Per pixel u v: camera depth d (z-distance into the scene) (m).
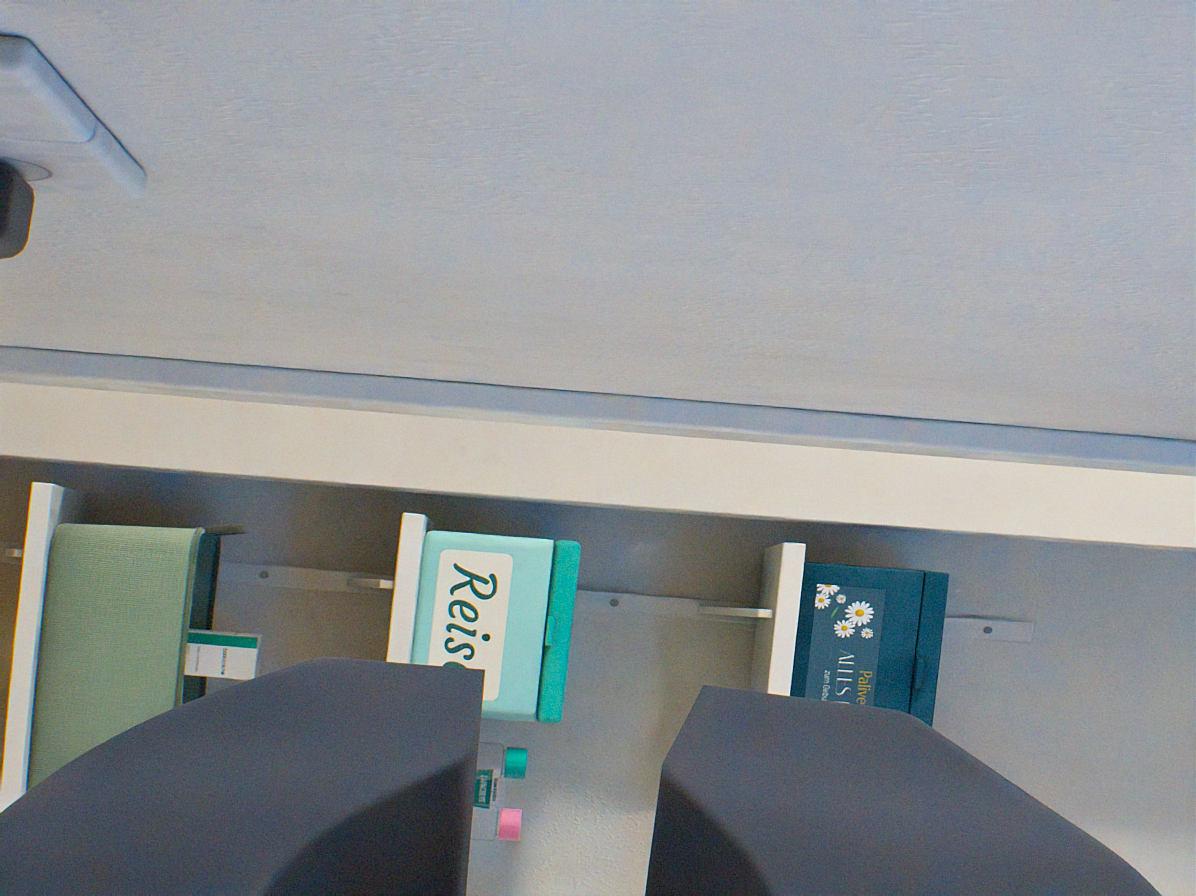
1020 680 2.450
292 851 0.148
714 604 2.408
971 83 0.492
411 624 2.188
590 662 2.401
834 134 0.554
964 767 0.181
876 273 0.768
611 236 0.728
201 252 0.820
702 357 1.052
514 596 2.231
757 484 2.265
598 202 0.668
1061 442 1.281
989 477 2.290
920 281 0.779
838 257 0.740
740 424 1.262
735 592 2.424
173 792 0.154
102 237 0.798
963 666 2.444
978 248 0.704
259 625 2.366
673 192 0.645
